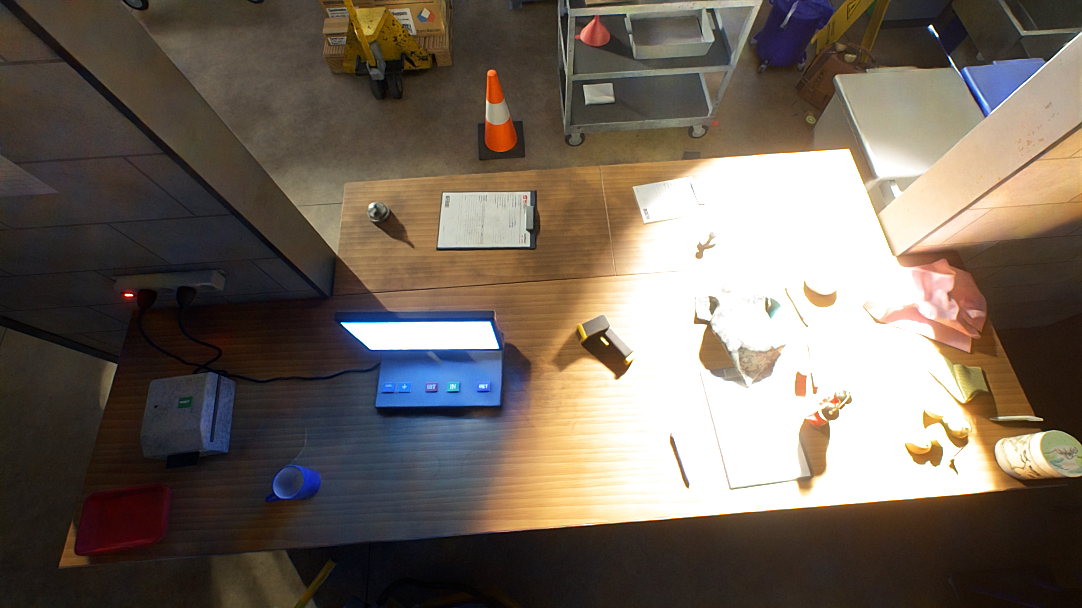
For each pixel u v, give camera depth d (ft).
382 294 4.854
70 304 4.606
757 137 9.570
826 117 6.498
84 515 3.955
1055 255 5.291
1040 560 6.599
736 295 4.555
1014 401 4.371
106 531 4.002
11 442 7.354
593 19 8.383
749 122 9.725
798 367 4.515
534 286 4.873
